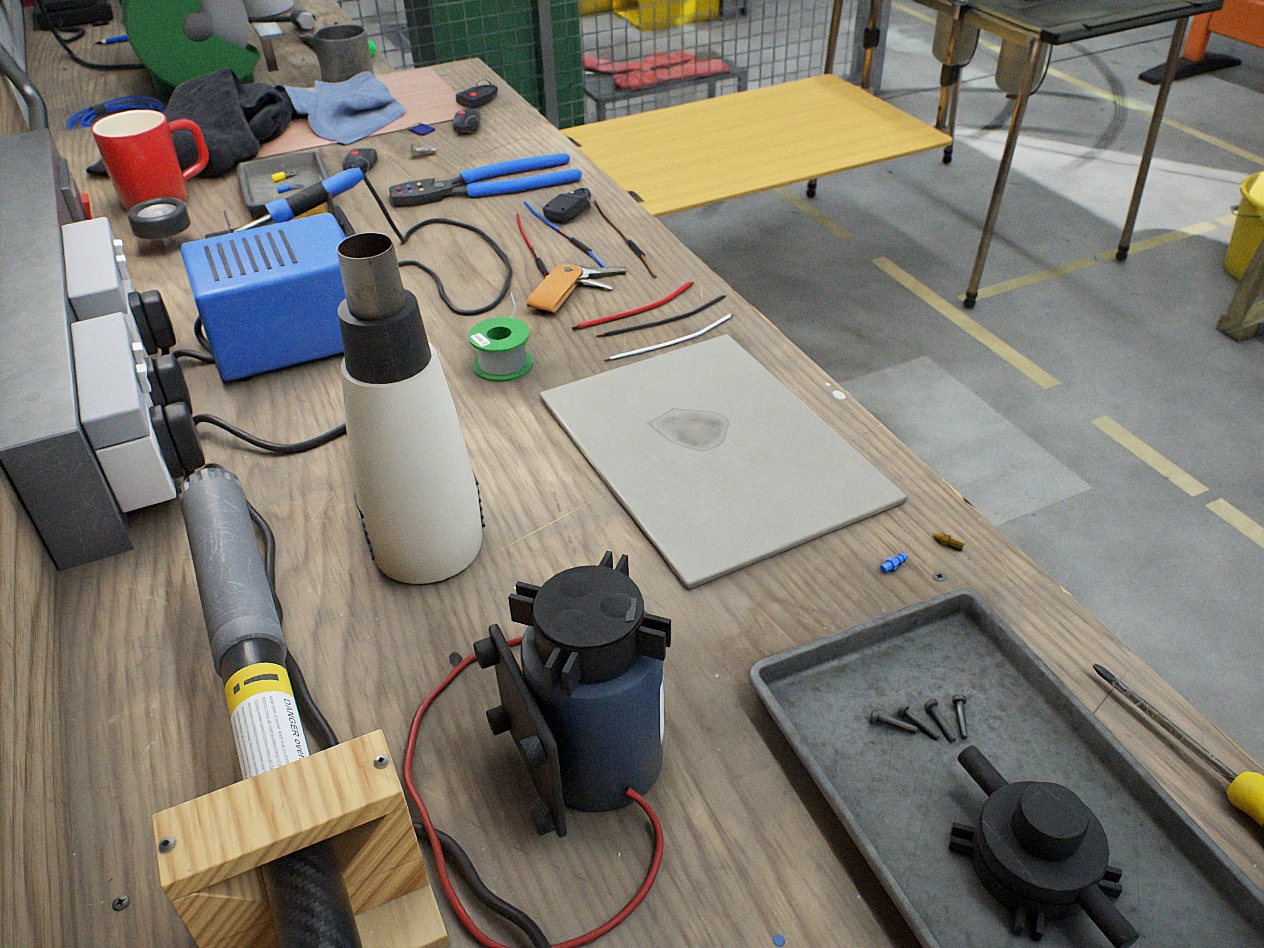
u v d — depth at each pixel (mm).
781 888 553
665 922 541
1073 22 2250
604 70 3571
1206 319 2612
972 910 537
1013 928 529
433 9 3021
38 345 784
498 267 1082
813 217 3102
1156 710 619
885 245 2957
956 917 534
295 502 805
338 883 488
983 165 3347
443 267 1085
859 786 594
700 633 691
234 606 611
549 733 520
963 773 599
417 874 537
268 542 757
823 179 3302
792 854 568
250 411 899
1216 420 2297
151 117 1198
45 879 522
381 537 705
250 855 472
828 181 3290
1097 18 2262
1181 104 3688
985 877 542
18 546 672
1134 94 3773
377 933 528
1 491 673
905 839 568
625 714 538
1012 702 636
